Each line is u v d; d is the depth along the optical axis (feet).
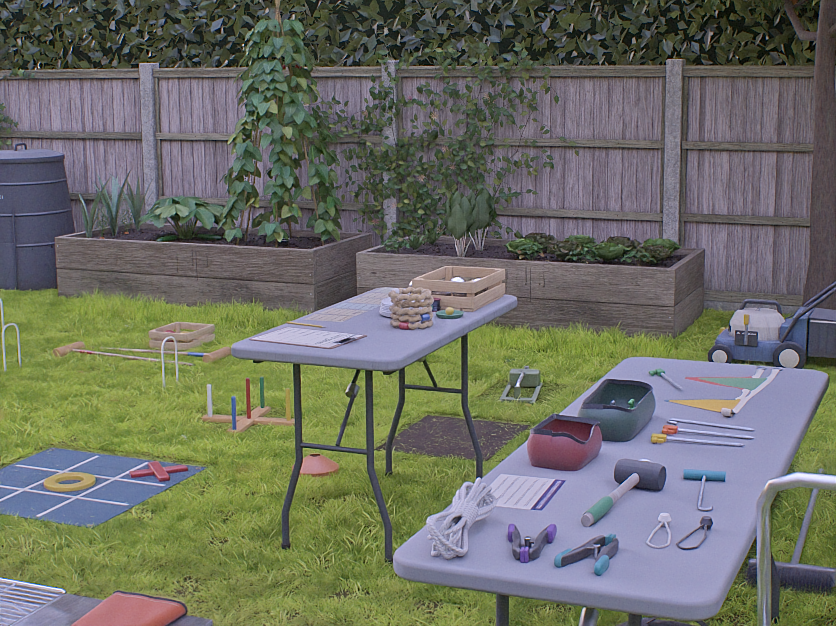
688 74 27.879
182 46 34.800
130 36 34.568
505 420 20.363
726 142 27.827
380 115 30.386
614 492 9.046
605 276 25.777
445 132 30.268
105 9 36.699
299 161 30.724
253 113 28.905
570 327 26.227
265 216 29.224
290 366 23.704
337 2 34.041
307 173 31.765
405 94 30.475
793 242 27.766
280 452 18.671
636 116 28.542
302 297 28.381
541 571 7.943
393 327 15.092
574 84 28.939
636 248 26.562
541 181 29.612
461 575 7.996
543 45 30.774
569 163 29.298
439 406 20.889
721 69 27.603
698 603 7.499
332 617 13.147
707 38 28.831
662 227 28.687
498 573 7.931
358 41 32.328
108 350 24.857
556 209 29.493
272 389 22.118
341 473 17.588
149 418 20.462
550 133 29.350
